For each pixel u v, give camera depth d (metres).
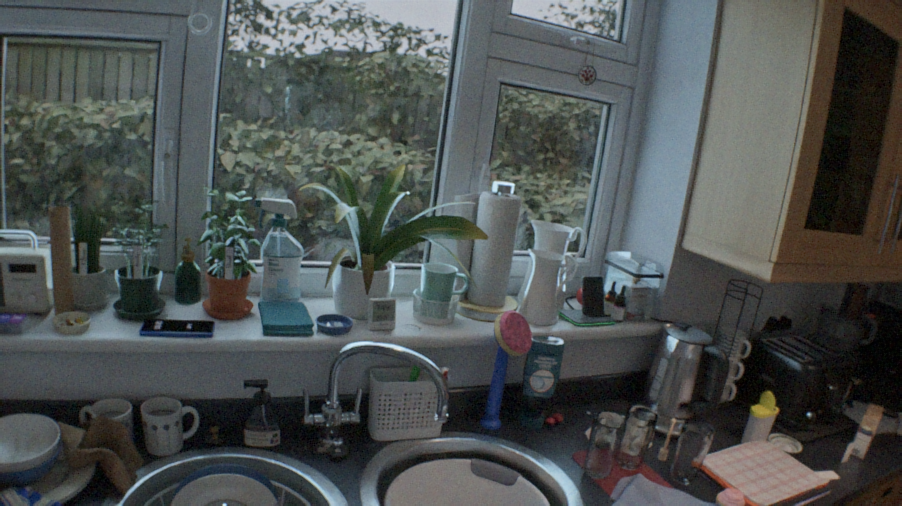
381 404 1.188
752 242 1.279
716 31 1.358
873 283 2.037
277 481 1.082
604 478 1.169
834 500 1.123
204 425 1.126
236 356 1.131
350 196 1.305
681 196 1.482
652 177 1.588
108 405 1.017
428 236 1.283
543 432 1.339
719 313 1.661
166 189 1.159
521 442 1.284
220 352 1.082
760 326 1.765
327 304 1.355
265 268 1.275
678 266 1.531
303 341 1.144
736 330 1.486
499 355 1.290
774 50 1.199
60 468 0.893
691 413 1.418
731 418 1.499
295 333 1.146
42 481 0.847
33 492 0.782
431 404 1.228
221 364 1.123
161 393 1.089
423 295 1.333
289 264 1.287
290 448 1.135
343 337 1.183
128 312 1.096
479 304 1.413
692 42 1.426
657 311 1.561
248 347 1.100
